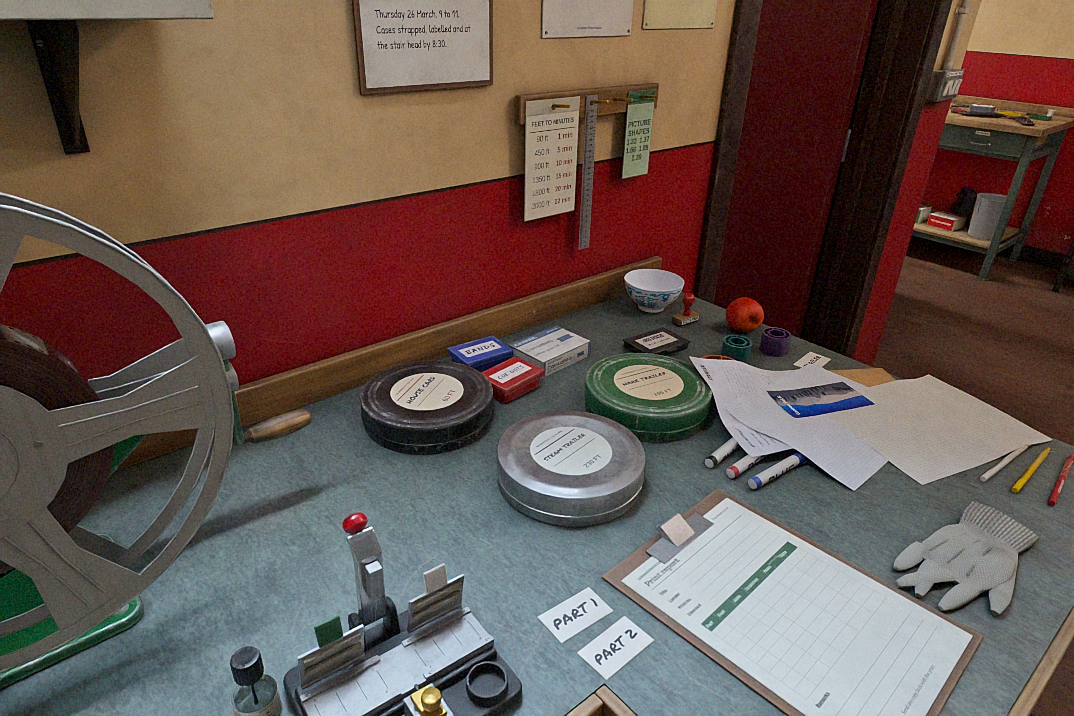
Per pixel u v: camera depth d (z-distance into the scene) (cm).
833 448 98.7
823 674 66.2
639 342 124.7
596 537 82.5
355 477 91.2
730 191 159.6
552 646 68.7
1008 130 379.1
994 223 411.5
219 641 68.1
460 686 62.5
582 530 83.5
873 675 66.3
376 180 101.4
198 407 57.9
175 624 69.8
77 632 58.4
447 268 116.2
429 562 78.2
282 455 94.9
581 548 80.8
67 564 55.7
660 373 108.4
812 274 242.9
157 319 88.6
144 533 63.3
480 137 110.6
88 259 81.0
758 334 132.7
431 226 110.9
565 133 119.3
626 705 63.5
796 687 64.9
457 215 113.4
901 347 331.9
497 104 110.3
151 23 76.3
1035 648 70.1
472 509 86.3
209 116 83.7
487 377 109.1
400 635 66.0
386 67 95.0
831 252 237.4
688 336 131.1
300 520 83.6
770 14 224.4
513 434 92.4
